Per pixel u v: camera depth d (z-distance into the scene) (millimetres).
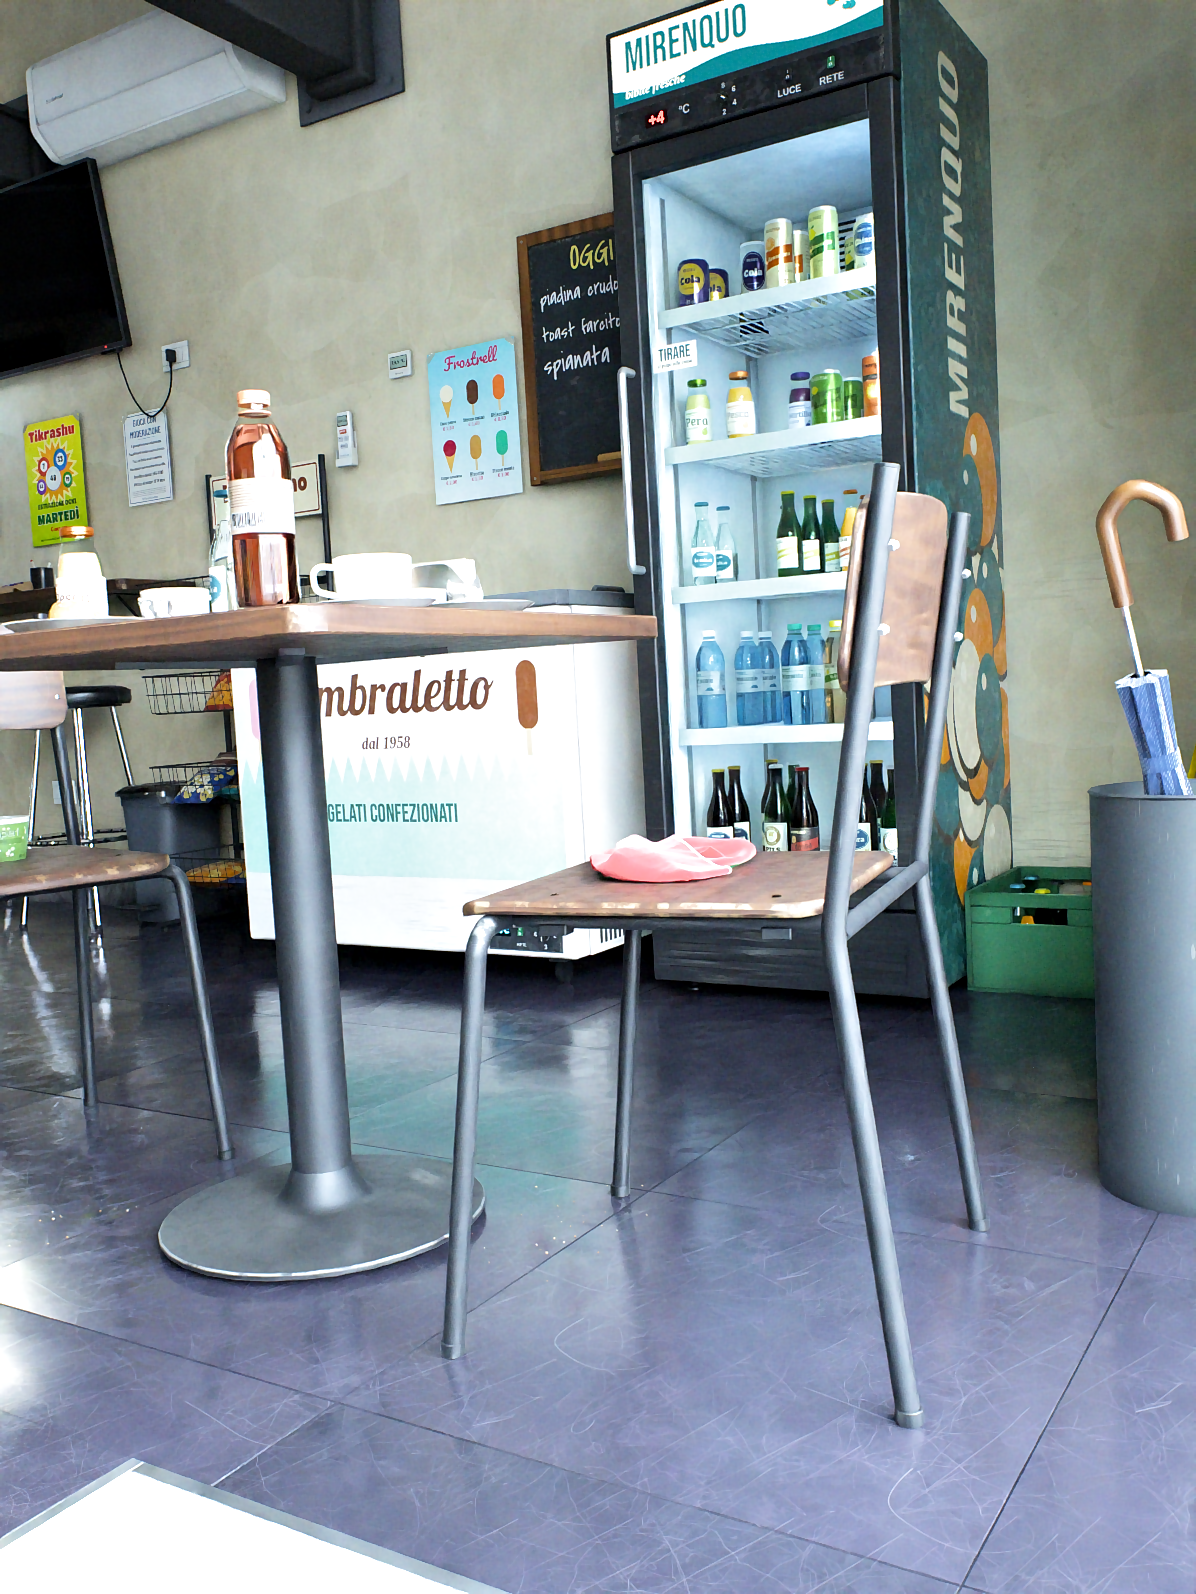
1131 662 3061
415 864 3269
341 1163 1757
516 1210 1788
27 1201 1922
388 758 3281
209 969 3576
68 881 1892
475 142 3818
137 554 4671
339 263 4105
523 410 3820
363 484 4137
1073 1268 1526
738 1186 1829
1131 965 1668
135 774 4780
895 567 1271
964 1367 1322
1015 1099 2134
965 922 2862
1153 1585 996
